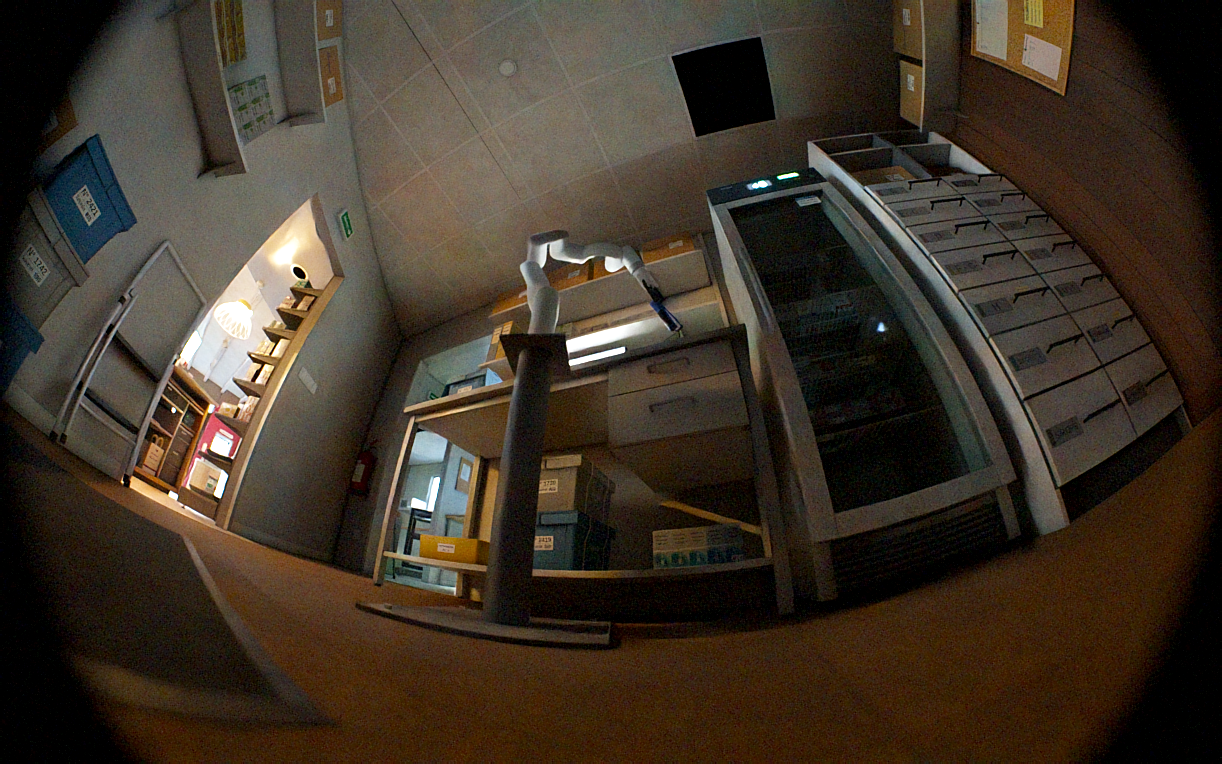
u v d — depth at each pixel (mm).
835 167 1348
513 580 720
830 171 1420
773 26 1259
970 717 61
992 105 740
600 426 1721
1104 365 394
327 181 1626
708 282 2206
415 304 3142
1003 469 529
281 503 1572
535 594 1530
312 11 657
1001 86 621
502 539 771
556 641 490
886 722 98
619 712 197
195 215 714
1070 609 81
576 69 1572
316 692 116
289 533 1622
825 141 1503
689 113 1784
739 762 105
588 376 1349
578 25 1344
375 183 2051
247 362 4344
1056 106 391
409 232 2461
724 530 1019
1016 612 144
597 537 1289
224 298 3194
